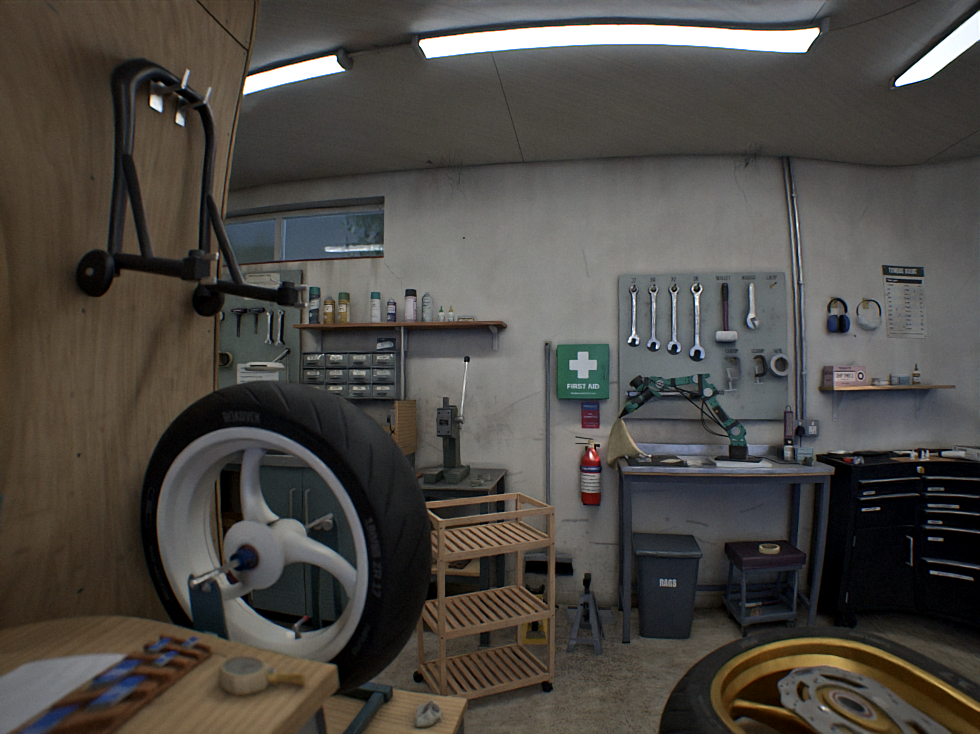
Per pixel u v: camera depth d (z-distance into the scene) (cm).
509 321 303.5
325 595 248.4
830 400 275.6
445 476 255.2
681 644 240.6
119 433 95.3
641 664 223.7
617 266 295.0
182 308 116.6
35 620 80.9
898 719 74.6
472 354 306.3
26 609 79.8
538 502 215.2
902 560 220.0
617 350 293.8
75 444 83.9
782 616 237.4
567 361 284.8
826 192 277.8
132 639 65.0
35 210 79.0
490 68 209.1
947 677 85.4
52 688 58.5
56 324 80.7
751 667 94.1
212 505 126.4
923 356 266.4
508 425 302.0
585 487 283.3
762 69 194.0
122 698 51.6
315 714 62.1
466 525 285.2
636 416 288.0
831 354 276.1
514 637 254.1
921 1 163.8
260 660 59.2
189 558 96.4
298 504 251.5
